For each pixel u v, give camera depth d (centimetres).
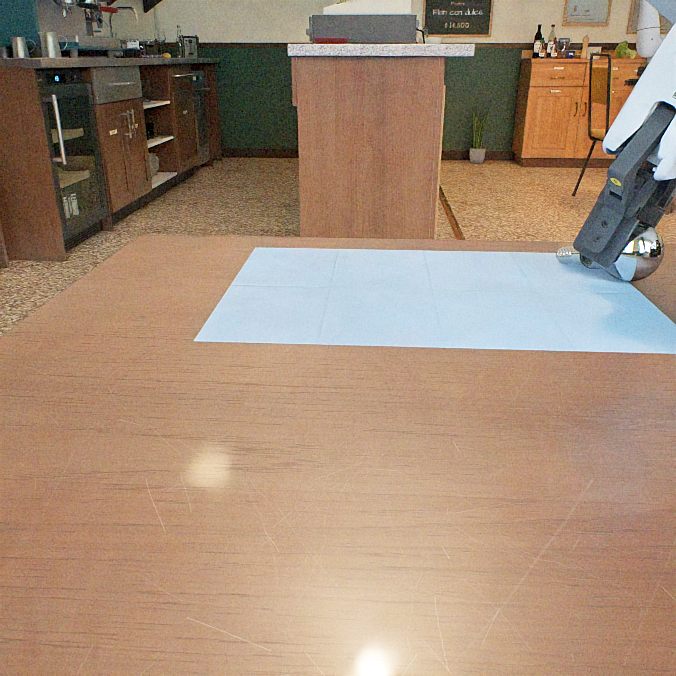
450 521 23.9
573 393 33.1
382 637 19.1
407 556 22.2
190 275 50.8
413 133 248.4
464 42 595.3
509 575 21.4
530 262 54.1
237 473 26.7
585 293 47.0
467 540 23.0
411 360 36.6
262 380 34.3
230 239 60.9
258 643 18.9
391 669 18.1
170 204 440.8
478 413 31.2
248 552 22.4
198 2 595.4
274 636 19.2
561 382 34.2
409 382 34.2
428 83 241.1
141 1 568.1
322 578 21.3
